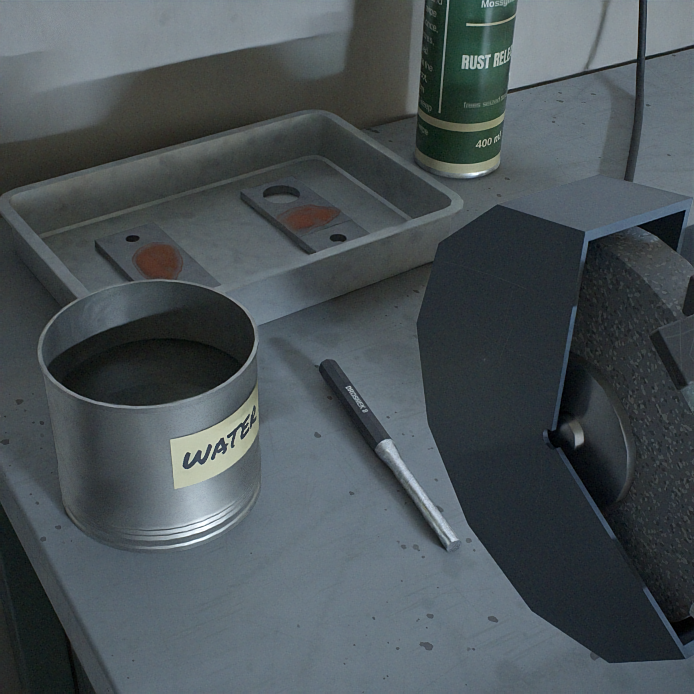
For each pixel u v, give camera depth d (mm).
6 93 769
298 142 863
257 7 833
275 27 849
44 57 769
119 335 592
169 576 541
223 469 541
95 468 528
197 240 776
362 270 730
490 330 426
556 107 968
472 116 832
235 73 852
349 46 892
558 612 442
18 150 795
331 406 645
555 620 446
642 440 388
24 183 810
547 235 379
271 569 546
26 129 790
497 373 430
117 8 778
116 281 734
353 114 929
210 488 542
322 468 603
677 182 866
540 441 418
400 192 804
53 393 521
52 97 787
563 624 441
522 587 460
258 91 870
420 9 908
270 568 547
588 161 890
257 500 583
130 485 528
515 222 393
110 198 792
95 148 825
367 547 559
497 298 416
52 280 710
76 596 530
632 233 384
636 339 376
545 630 520
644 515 399
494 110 837
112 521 545
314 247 761
